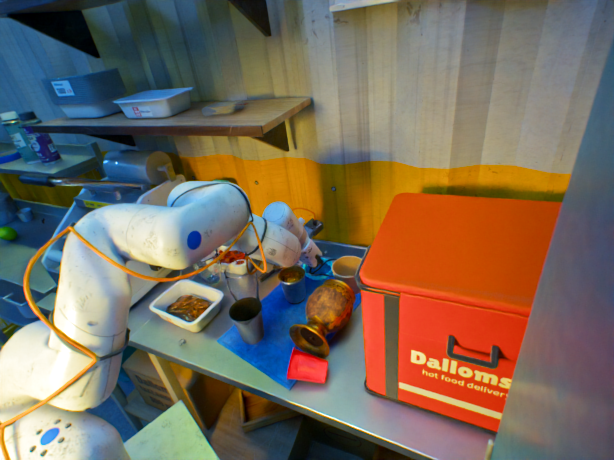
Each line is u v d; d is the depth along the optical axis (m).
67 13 1.055
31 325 0.475
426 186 0.911
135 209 0.483
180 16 1.003
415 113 0.836
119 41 1.146
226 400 1.458
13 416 0.457
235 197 0.544
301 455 1.176
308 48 0.858
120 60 1.175
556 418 0.231
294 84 0.960
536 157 0.783
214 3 0.901
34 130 1.090
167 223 0.441
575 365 0.208
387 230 0.685
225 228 0.522
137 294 1.087
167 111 0.920
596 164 0.219
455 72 0.751
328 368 0.804
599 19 0.620
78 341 0.419
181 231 0.447
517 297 0.496
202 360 0.873
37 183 0.920
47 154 1.333
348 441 1.180
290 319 0.944
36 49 1.283
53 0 0.785
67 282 0.426
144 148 1.332
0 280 1.407
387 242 0.651
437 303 0.527
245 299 0.895
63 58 1.282
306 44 0.856
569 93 0.690
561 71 0.686
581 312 0.210
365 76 0.866
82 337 0.420
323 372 0.749
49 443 0.418
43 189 1.821
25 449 0.420
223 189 0.532
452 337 0.545
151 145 1.327
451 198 0.758
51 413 0.457
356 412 0.709
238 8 0.758
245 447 1.291
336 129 0.937
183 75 1.087
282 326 0.927
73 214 1.162
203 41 1.013
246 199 0.564
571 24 0.648
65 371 0.415
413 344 0.605
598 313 0.185
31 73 1.422
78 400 0.421
